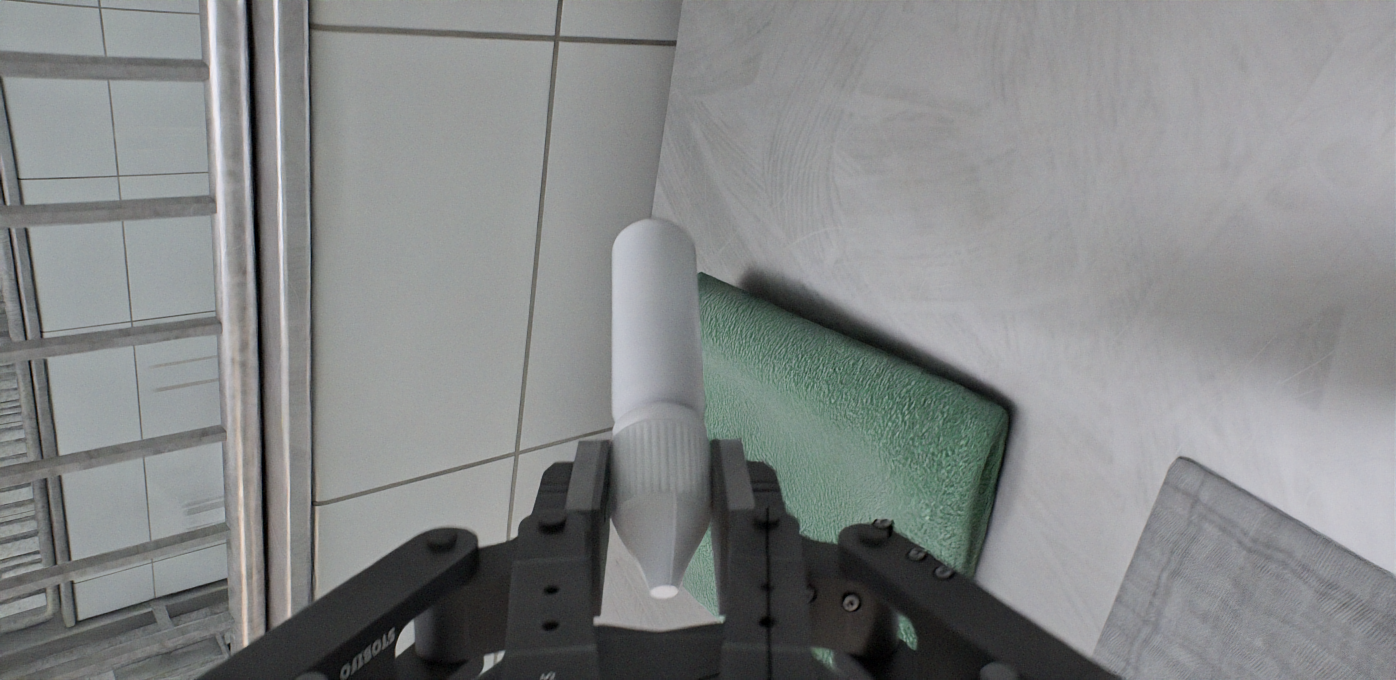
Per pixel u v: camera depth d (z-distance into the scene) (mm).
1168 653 270
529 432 486
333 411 412
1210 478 253
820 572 169
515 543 178
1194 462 256
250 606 449
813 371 330
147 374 1367
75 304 1272
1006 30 281
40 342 354
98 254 1263
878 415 314
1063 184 274
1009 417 299
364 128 368
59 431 1329
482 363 449
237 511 426
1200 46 241
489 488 485
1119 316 267
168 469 1445
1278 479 242
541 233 438
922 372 311
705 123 391
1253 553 248
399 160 382
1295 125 227
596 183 445
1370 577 229
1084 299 274
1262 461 244
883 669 168
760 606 141
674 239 244
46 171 1191
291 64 338
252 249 381
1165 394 260
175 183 1283
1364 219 220
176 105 1244
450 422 452
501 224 423
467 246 417
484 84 390
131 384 1359
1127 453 271
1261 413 242
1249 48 233
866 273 336
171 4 1194
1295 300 233
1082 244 272
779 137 359
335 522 437
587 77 418
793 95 351
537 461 498
